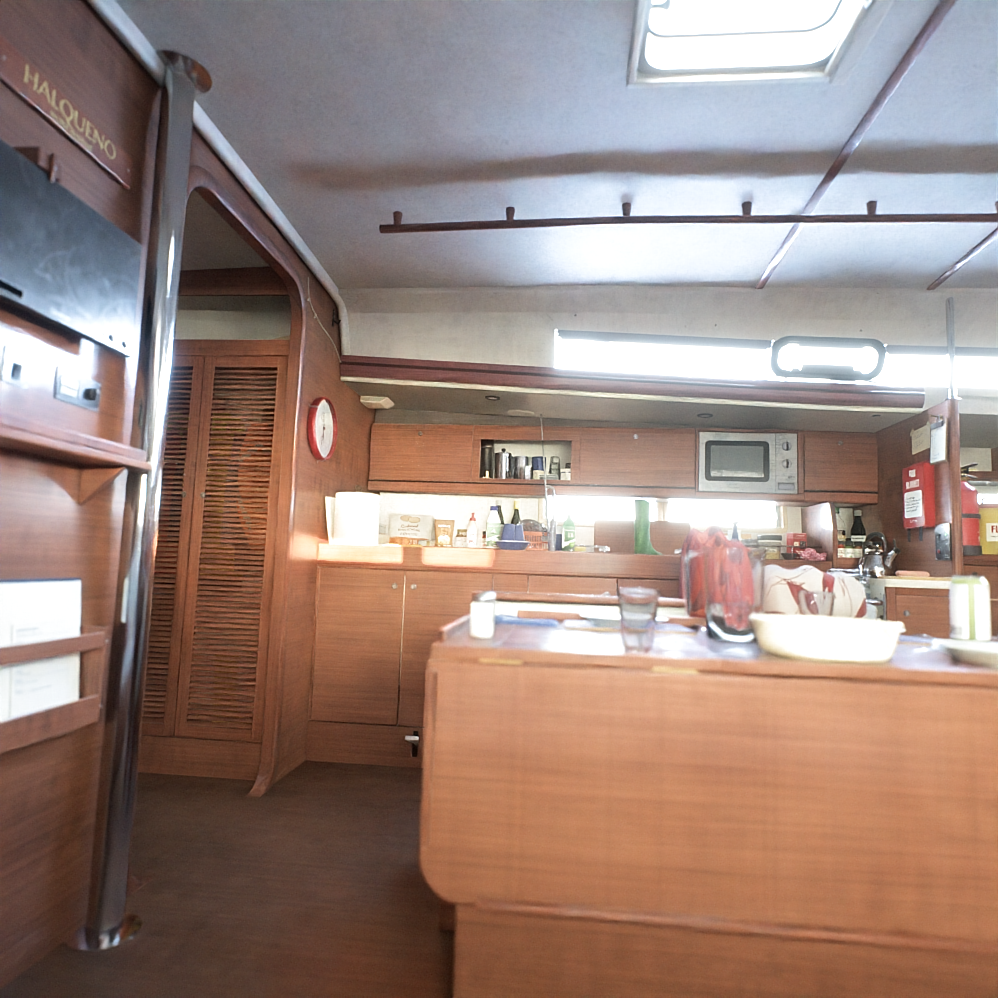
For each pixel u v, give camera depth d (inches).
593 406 126.61
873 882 38.88
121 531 62.50
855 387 114.45
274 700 97.04
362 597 110.89
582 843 40.64
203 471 104.28
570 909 39.60
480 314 117.05
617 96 68.57
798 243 95.66
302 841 78.18
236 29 60.47
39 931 53.86
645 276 107.58
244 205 84.13
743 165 78.96
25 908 52.38
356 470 131.75
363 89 68.00
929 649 49.32
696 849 39.99
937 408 109.45
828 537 126.26
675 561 106.37
